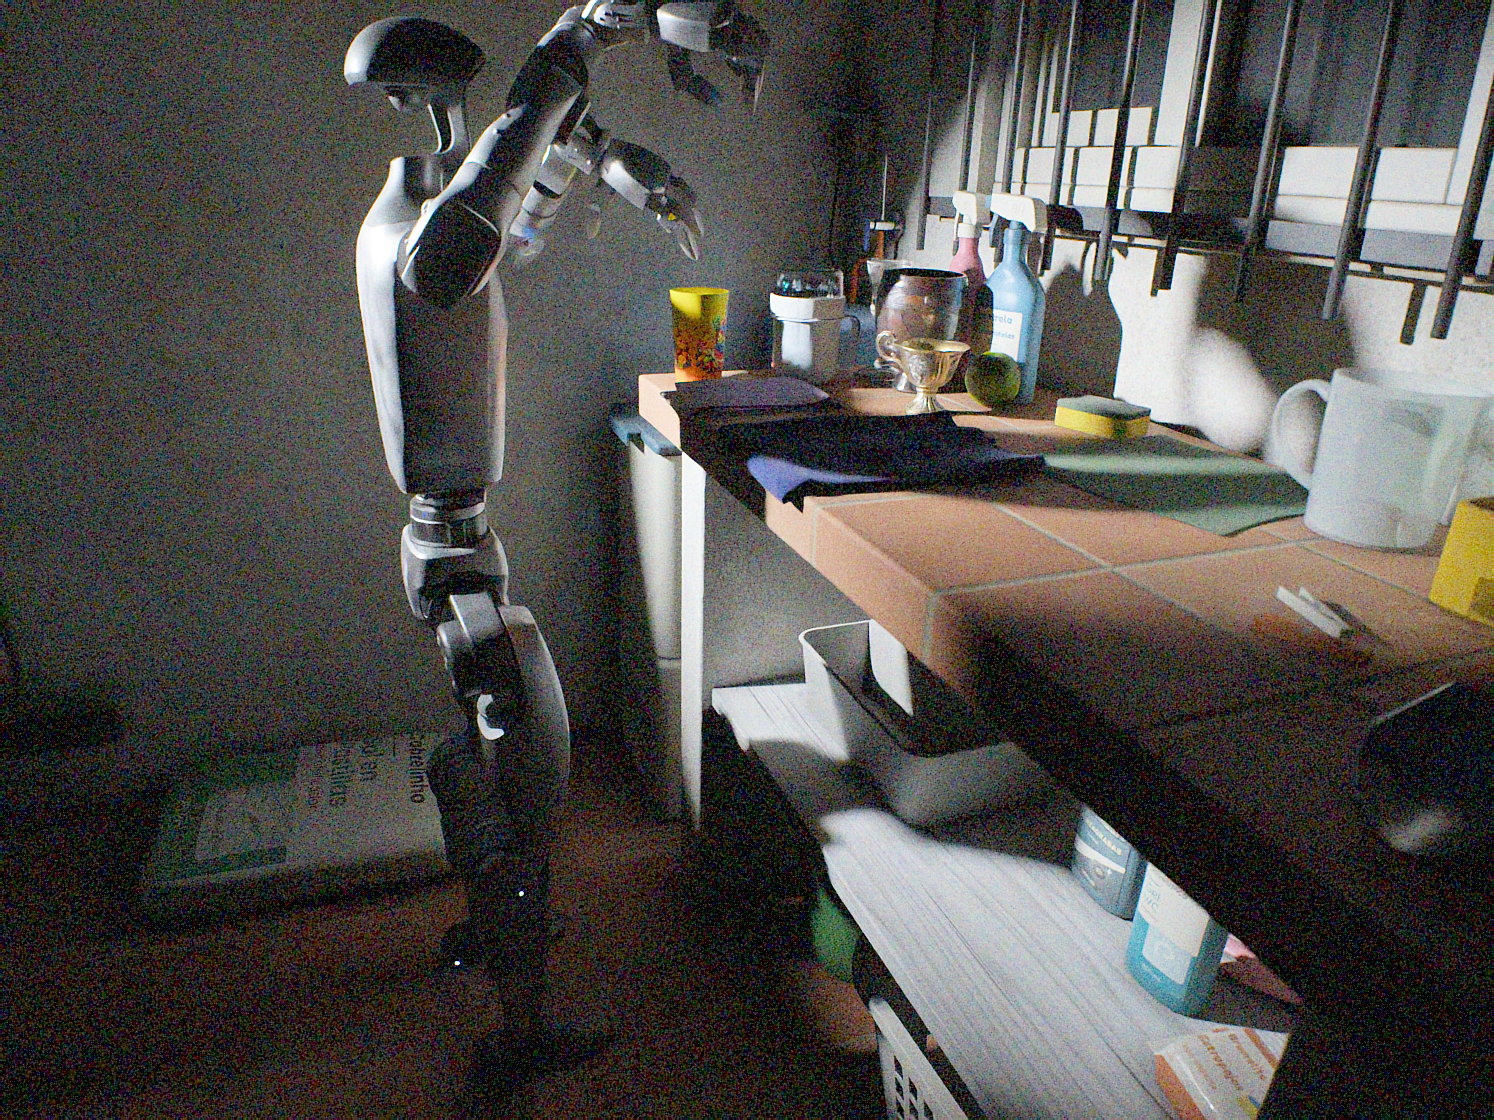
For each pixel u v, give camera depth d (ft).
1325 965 1.306
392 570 6.091
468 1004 4.699
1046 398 4.299
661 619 5.561
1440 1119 1.153
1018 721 1.960
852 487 2.950
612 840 5.924
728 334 6.285
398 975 4.854
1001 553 2.481
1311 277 3.168
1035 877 3.598
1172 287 3.758
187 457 5.422
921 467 3.099
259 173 5.026
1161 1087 2.687
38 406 5.055
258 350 5.349
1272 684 1.852
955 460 3.189
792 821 4.008
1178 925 2.905
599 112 5.507
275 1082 4.225
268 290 5.254
